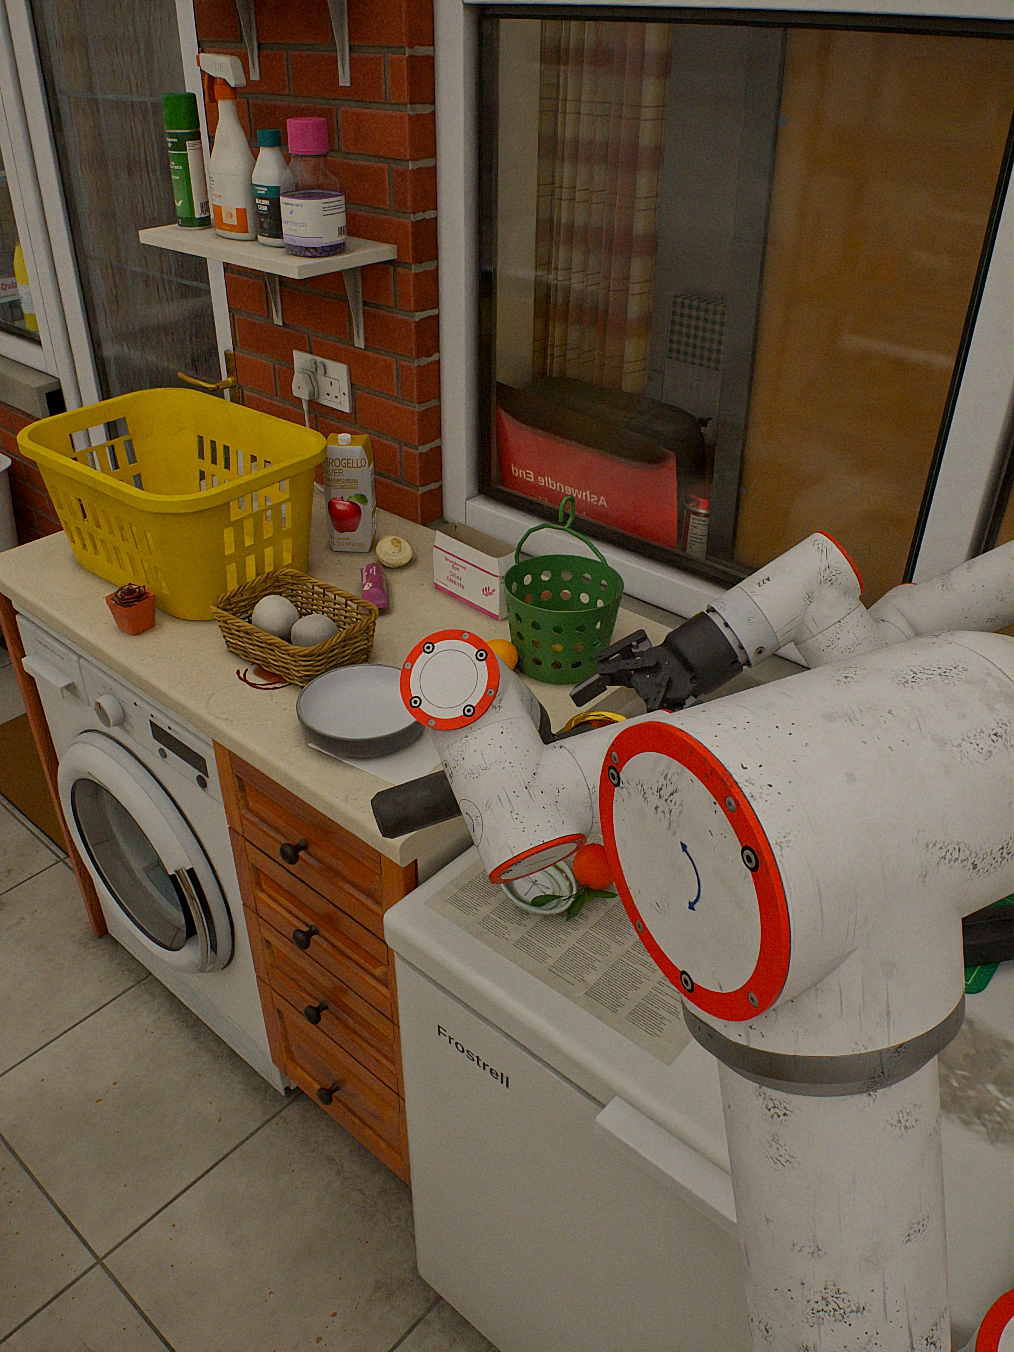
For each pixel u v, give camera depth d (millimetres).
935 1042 380
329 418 1897
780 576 1024
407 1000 1202
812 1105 393
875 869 352
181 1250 1653
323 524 1838
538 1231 1231
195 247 1617
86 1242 1661
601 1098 1000
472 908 1155
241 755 1329
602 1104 1022
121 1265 1630
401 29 1423
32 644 1752
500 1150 1205
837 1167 397
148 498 1396
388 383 1745
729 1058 397
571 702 1387
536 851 739
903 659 410
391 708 1357
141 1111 1865
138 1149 1802
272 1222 1697
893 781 361
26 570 1686
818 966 355
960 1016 393
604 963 1090
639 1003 1047
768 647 1030
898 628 1052
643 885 419
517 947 1108
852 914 351
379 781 1245
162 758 1565
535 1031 1031
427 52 1458
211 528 1458
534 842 741
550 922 1138
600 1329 1233
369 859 1234
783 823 342
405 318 1656
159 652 1480
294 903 1443
